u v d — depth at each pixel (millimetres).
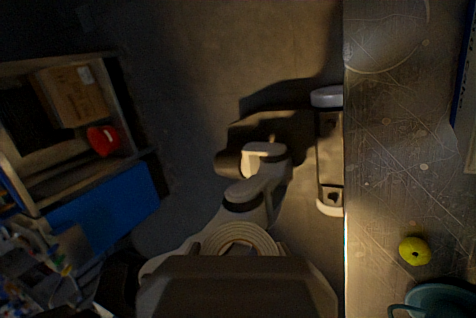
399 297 368
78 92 1575
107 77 1615
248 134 1271
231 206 783
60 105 1537
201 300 124
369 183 317
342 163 1065
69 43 1962
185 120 1690
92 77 1646
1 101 1608
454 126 223
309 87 1184
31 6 2001
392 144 283
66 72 1516
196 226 2184
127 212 1788
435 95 245
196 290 132
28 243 1484
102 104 1707
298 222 1580
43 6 1924
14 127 1666
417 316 356
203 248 204
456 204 277
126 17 1559
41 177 1746
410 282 348
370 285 386
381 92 267
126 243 3150
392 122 274
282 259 162
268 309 118
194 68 1468
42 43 2151
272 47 1189
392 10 234
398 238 329
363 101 279
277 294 130
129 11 1526
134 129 2023
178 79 1565
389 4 233
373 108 277
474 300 305
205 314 114
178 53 1479
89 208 1559
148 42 1557
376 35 248
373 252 357
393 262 348
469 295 304
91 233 1580
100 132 1720
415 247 297
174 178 2040
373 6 239
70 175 1882
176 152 1884
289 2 1071
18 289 3412
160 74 1623
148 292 143
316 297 145
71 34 1901
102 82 1649
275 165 1030
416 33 232
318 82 1154
